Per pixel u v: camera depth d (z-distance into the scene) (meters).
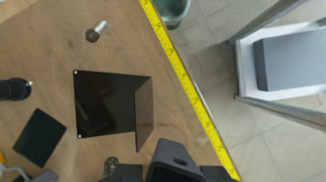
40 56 0.331
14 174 0.352
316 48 0.822
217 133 0.324
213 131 0.324
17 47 0.332
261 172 1.133
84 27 0.322
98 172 0.342
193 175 0.080
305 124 0.510
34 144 0.339
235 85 1.100
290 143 1.109
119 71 0.325
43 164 0.343
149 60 0.320
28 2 0.324
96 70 0.327
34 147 0.339
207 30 1.083
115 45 0.322
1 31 0.331
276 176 1.130
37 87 0.336
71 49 0.327
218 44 1.086
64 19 0.323
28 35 0.329
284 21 1.056
